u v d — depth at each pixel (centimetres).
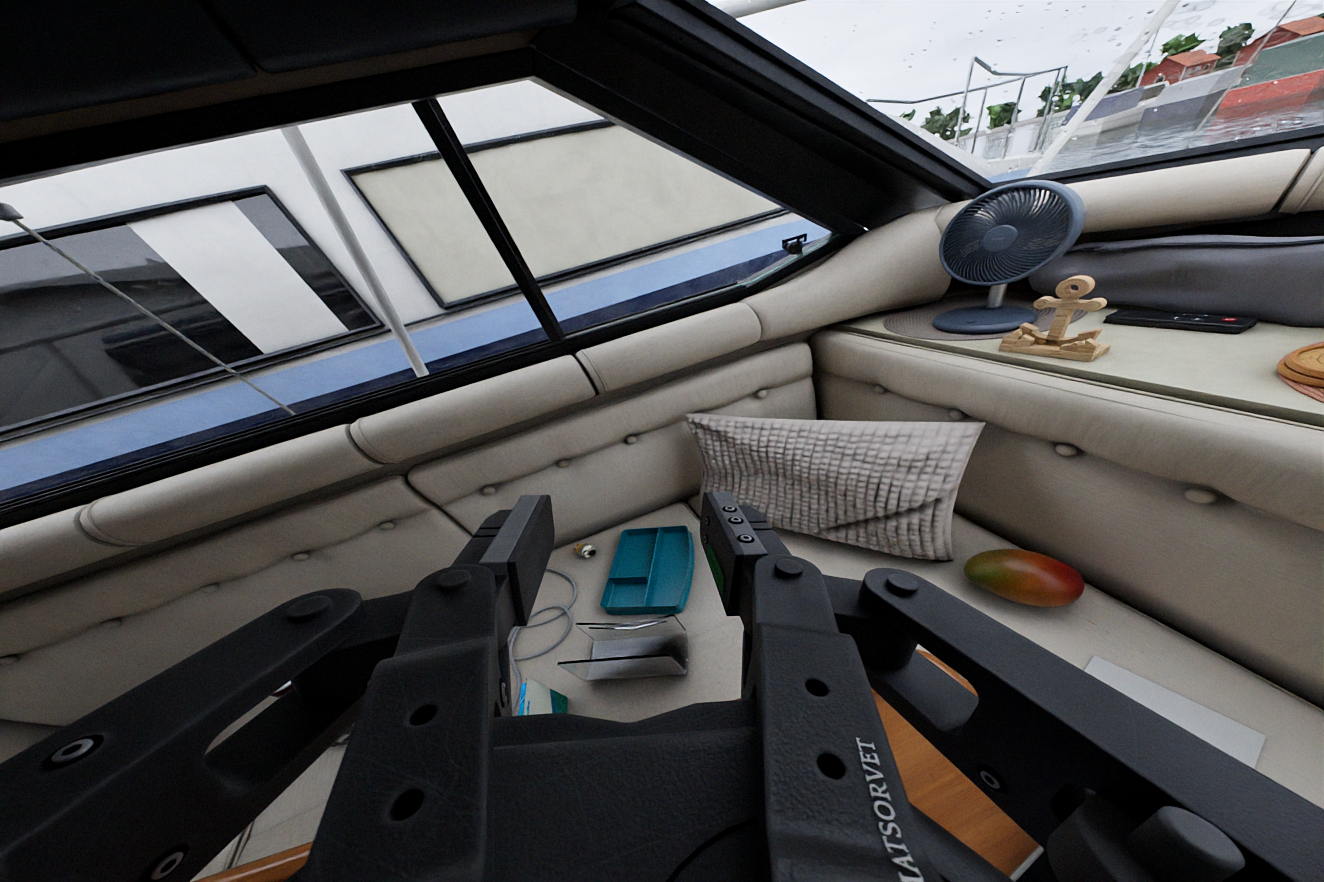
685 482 109.3
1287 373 47.5
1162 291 66.8
